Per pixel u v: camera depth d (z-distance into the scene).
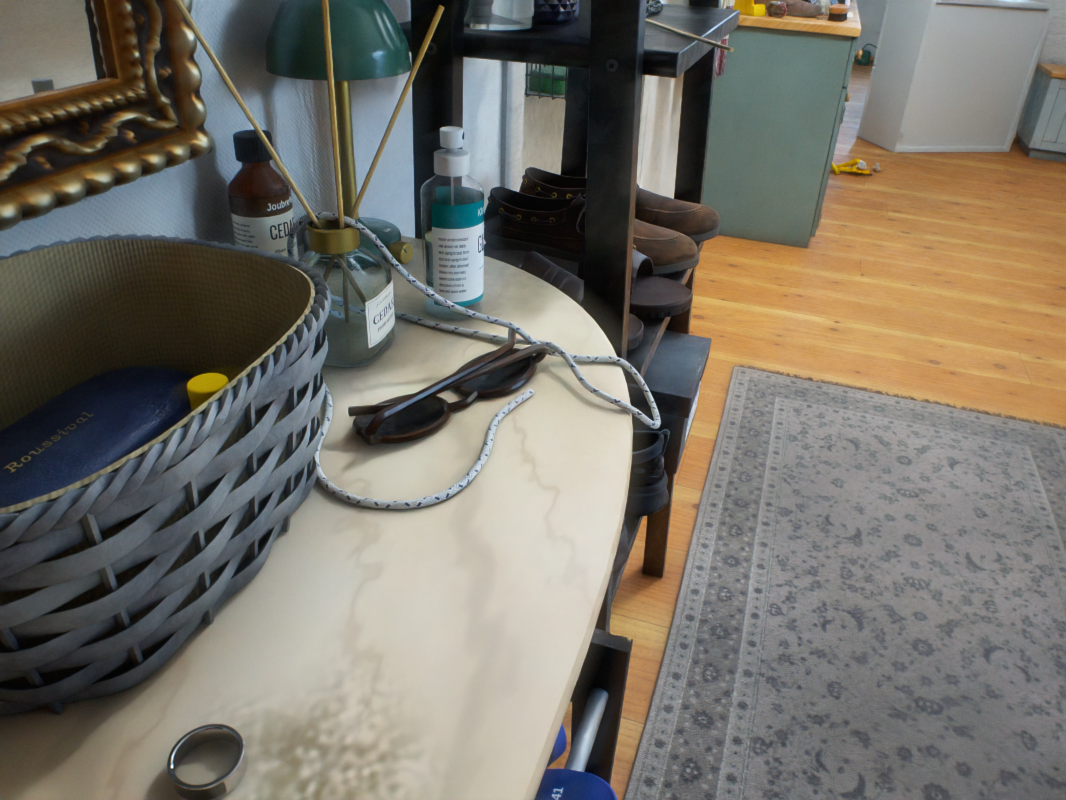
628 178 0.615
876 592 1.376
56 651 0.246
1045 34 4.013
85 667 0.262
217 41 0.535
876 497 1.606
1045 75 4.142
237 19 0.549
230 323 0.394
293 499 0.345
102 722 0.269
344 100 0.582
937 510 1.577
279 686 0.287
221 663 0.294
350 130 0.596
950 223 3.175
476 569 0.343
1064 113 4.075
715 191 2.846
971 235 3.060
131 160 0.446
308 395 0.334
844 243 2.906
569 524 0.370
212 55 0.402
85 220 0.463
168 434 0.249
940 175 3.811
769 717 1.148
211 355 0.403
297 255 0.580
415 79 0.630
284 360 0.297
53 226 0.442
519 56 0.620
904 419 1.867
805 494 1.605
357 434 0.419
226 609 0.317
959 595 1.374
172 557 0.269
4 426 0.371
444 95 0.629
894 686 1.202
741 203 2.837
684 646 1.257
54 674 0.265
